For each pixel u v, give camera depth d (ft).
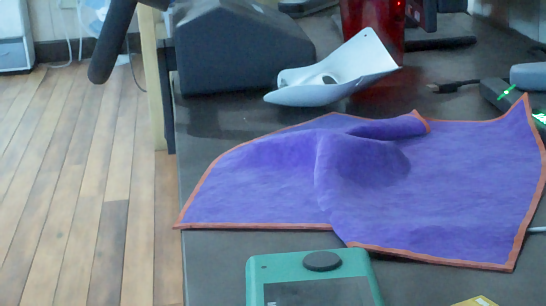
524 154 2.462
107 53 3.174
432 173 2.377
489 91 2.936
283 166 2.466
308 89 2.885
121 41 3.155
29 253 7.885
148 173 9.652
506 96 2.809
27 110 12.570
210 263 1.977
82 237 8.134
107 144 10.761
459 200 2.188
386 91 3.219
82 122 11.765
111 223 8.397
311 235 2.078
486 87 2.962
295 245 2.033
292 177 2.417
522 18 4.175
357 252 1.837
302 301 1.655
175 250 7.709
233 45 3.267
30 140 11.169
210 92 3.321
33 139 11.198
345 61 3.307
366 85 2.999
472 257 1.888
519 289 1.758
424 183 2.313
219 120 3.032
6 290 7.224
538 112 2.622
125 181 9.467
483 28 4.125
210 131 2.919
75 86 13.708
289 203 2.244
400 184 2.319
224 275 1.916
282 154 2.478
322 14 4.784
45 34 15.420
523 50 3.655
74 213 8.734
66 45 15.456
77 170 9.930
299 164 2.442
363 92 3.230
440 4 3.214
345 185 2.246
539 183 2.242
